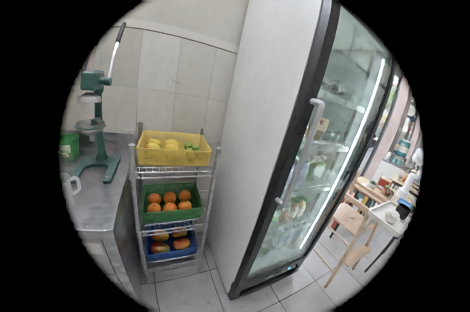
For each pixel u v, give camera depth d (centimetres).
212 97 99.1
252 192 72.6
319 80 46.2
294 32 50.5
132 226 75.7
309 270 128.0
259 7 69.6
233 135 92.1
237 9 82.3
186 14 73.7
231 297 90.2
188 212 85.8
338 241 166.7
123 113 81.3
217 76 94.9
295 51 50.5
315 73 44.5
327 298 103.8
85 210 42.4
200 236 140.7
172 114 93.2
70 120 69.2
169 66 81.7
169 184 101.9
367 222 109.3
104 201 48.5
